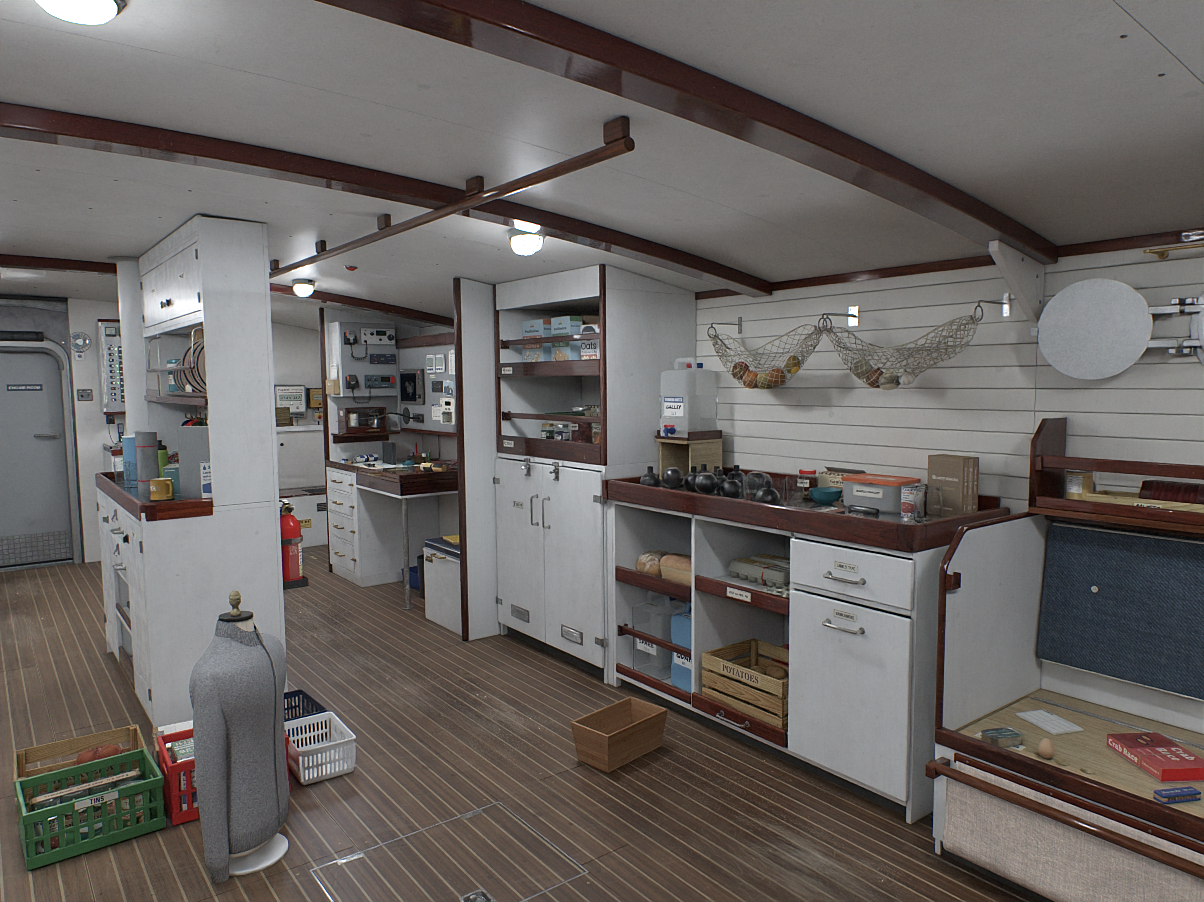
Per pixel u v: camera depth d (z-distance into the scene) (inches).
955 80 64.71
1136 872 75.34
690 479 137.94
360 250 149.13
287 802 103.21
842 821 101.99
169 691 126.01
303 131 84.45
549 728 129.96
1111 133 72.04
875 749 103.61
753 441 146.73
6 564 244.60
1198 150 73.62
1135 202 87.30
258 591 133.01
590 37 59.00
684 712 134.82
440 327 238.47
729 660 135.34
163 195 113.54
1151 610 94.98
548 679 151.25
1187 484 91.95
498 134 83.30
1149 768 83.57
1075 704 101.82
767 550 139.25
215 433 127.56
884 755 102.61
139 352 170.09
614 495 142.33
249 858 94.43
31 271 190.07
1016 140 75.42
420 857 95.06
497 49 58.29
